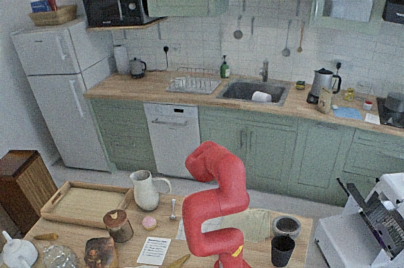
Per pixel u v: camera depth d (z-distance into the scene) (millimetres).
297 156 2424
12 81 2336
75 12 2029
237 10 2050
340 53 2161
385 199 2059
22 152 2075
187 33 2268
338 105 2184
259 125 2272
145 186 1318
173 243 1327
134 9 1856
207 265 1262
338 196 2654
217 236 966
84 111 2432
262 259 1288
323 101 2014
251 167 2620
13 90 2382
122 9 1864
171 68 2558
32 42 1952
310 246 2510
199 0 1796
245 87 2427
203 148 925
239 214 1434
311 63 2283
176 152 2639
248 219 1418
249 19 2093
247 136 2375
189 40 2316
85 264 1166
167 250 1303
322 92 2000
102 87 2347
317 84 2126
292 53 2250
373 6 1604
